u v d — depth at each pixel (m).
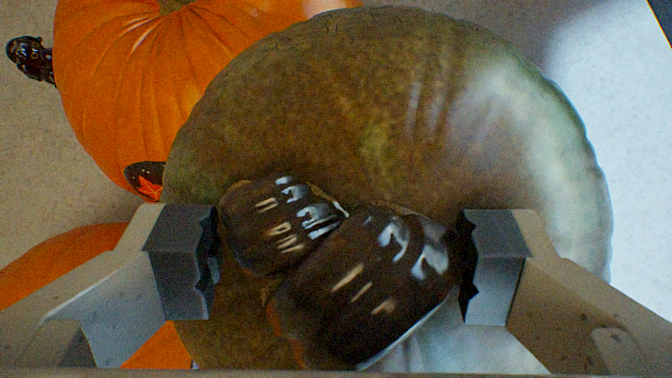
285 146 0.118
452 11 0.533
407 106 0.117
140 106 0.346
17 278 0.373
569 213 0.122
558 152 0.125
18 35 0.588
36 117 0.579
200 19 0.348
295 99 0.122
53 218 0.569
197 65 0.334
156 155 0.356
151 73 0.341
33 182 0.575
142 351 0.340
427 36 0.130
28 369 0.058
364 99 0.118
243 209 0.092
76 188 0.568
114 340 0.087
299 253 0.090
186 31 0.342
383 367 0.116
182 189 0.132
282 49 0.133
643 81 0.506
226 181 0.123
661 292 0.492
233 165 0.123
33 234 0.570
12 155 0.580
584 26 0.516
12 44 0.479
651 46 0.508
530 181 0.118
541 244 0.091
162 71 0.337
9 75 0.586
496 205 0.115
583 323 0.080
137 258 0.086
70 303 0.076
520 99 0.125
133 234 0.091
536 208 0.118
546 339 0.089
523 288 0.090
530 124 0.123
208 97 0.143
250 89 0.129
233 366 0.128
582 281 0.082
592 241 0.128
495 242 0.091
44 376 0.057
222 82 0.139
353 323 0.082
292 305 0.087
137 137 0.354
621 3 0.514
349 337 0.082
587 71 0.513
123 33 0.357
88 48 0.357
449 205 0.114
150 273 0.090
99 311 0.082
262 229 0.090
